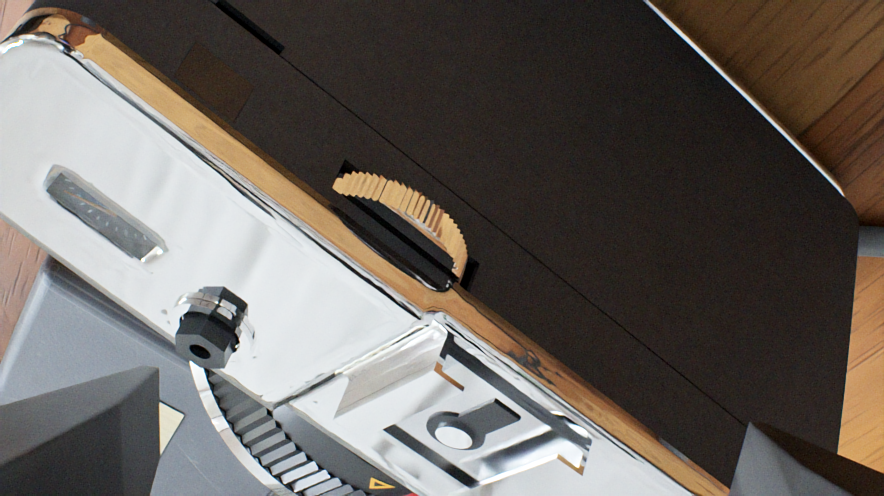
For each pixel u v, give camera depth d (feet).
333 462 0.479
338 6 0.396
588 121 0.454
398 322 0.370
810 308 0.501
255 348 0.407
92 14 0.334
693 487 0.411
